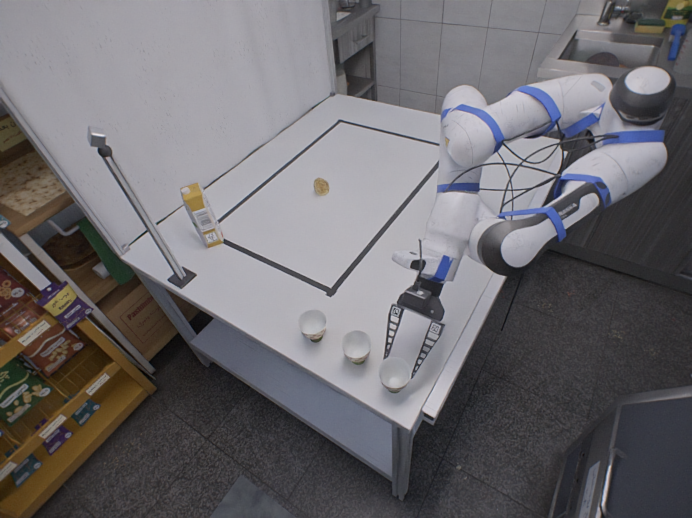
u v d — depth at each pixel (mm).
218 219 1306
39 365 1445
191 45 1198
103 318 1447
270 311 1030
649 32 1590
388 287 1049
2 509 1309
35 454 1486
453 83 2341
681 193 1496
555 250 2032
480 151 845
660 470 789
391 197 1304
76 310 1231
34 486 1408
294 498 1376
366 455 1234
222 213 1326
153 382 1731
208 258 1185
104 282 1443
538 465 1379
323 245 1179
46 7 882
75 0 919
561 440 1426
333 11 2230
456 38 2167
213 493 1410
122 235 1231
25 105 912
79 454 1472
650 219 1621
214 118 1362
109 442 1568
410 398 840
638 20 1608
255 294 1073
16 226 1121
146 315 1658
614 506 817
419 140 1523
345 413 1329
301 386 1409
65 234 1191
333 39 2004
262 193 1382
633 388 1529
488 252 688
